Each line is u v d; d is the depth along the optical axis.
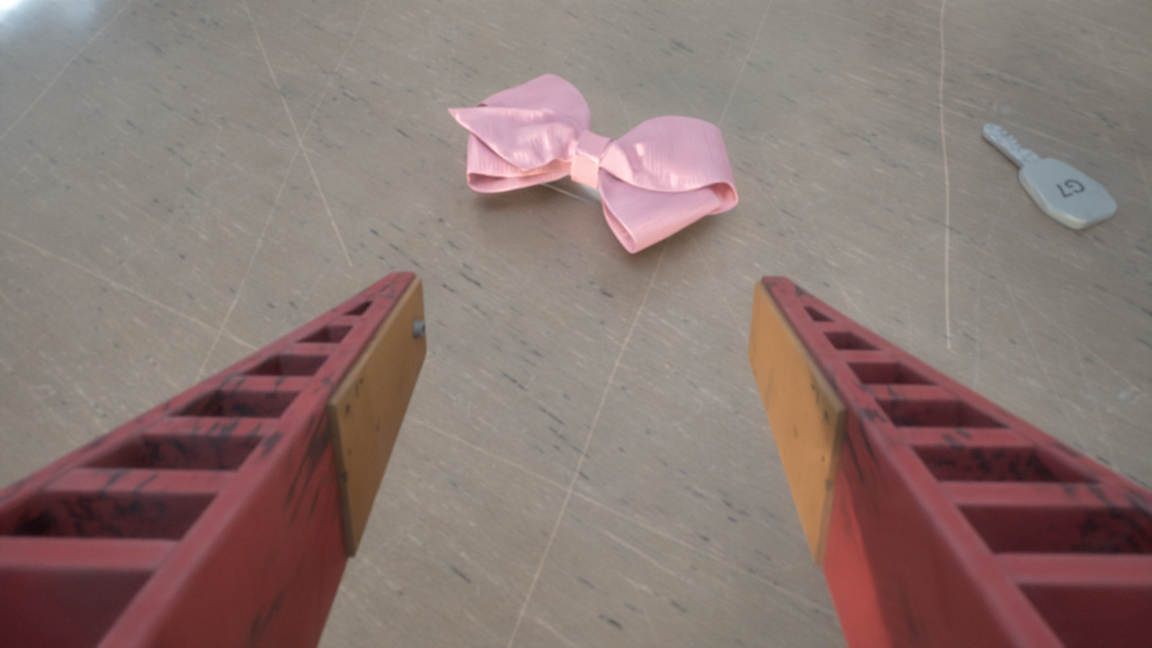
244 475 0.072
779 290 0.126
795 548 0.186
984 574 0.060
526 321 0.223
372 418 0.104
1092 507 0.070
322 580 0.088
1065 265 0.248
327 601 0.090
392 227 0.243
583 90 0.290
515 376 0.212
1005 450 0.080
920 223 0.256
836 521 0.092
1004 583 0.059
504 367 0.213
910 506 0.071
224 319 0.218
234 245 0.235
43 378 0.203
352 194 0.251
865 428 0.083
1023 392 0.217
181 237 0.236
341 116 0.274
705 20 0.323
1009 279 0.243
